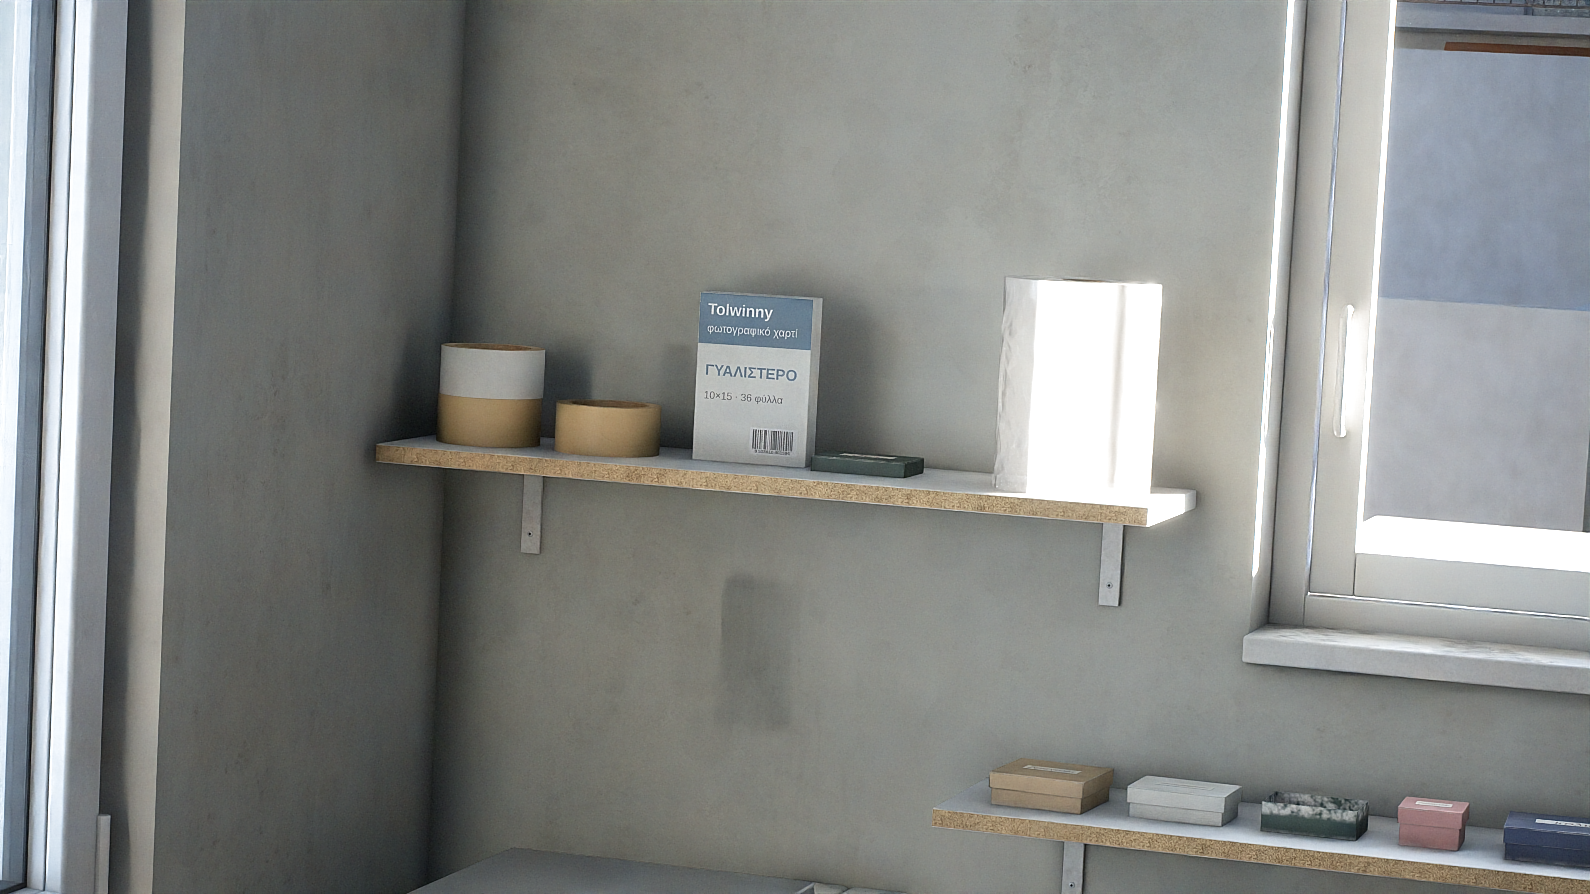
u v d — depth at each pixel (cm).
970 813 358.7
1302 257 375.9
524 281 391.7
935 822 359.8
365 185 371.7
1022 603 377.6
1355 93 374.0
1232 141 368.0
